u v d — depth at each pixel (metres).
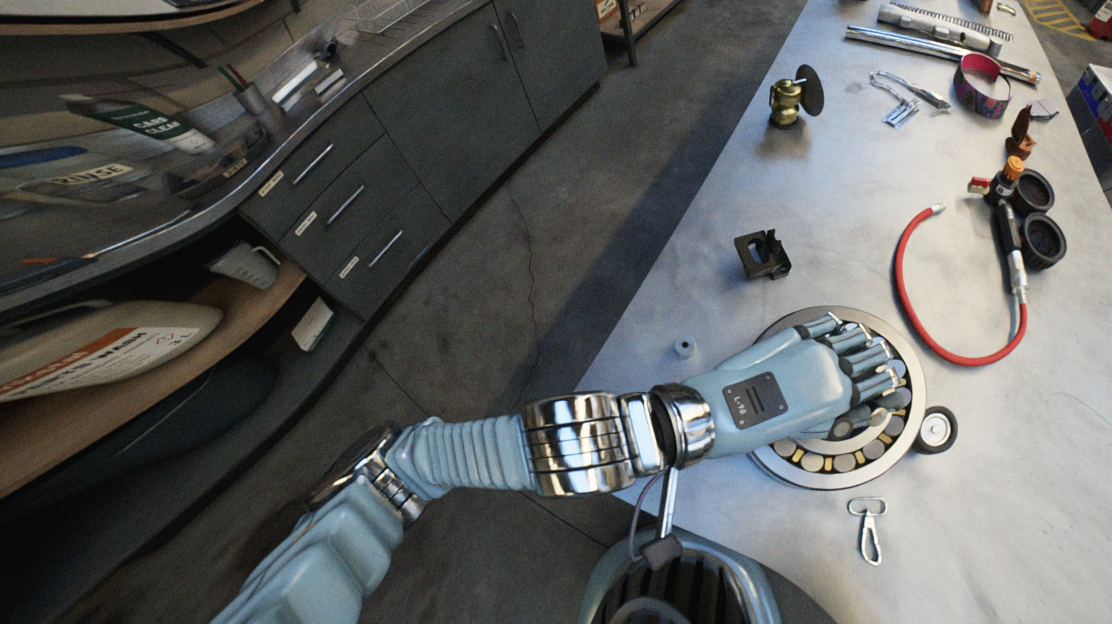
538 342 1.319
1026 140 0.640
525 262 1.570
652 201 1.749
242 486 0.934
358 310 1.206
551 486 0.179
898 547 0.277
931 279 0.506
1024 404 0.344
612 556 0.650
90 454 0.782
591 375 0.466
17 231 0.692
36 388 0.715
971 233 0.547
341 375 1.173
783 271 0.539
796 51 0.962
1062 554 0.275
